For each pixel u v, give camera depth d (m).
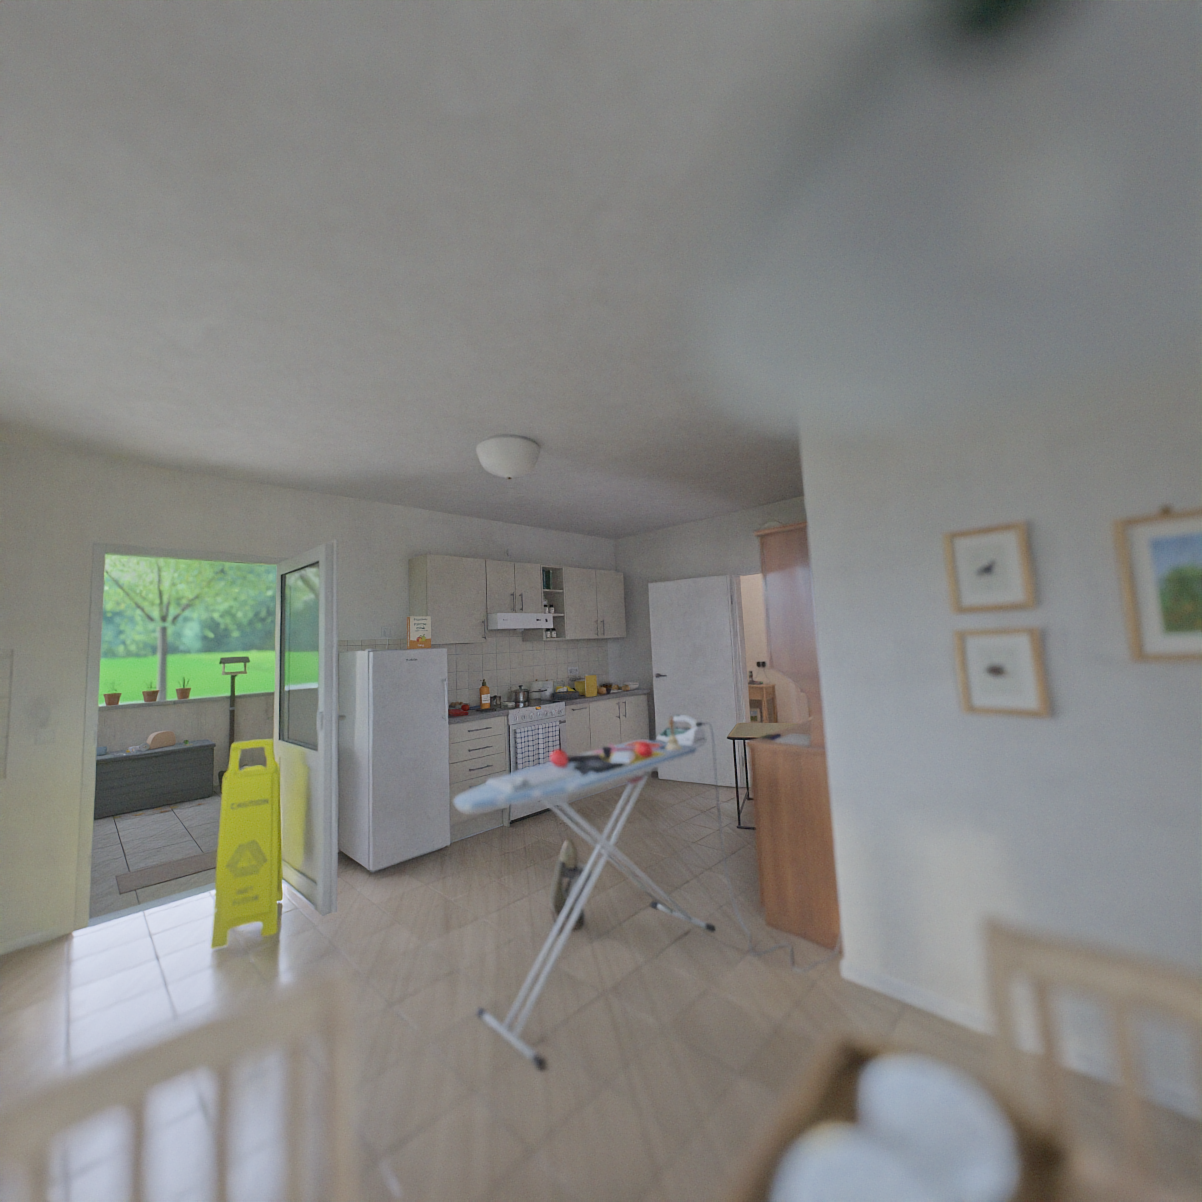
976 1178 0.577
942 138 0.318
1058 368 0.369
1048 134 0.231
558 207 1.453
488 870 3.311
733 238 0.276
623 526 5.507
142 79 1.087
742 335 0.345
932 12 0.259
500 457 2.990
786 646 2.537
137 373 2.186
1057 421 1.740
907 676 2.023
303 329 1.942
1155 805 1.552
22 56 1.036
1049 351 0.368
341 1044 0.793
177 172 1.297
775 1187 0.616
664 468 3.705
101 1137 1.561
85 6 0.962
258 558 3.567
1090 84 0.286
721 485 4.184
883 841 2.060
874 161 0.323
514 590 4.677
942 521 1.960
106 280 1.650
